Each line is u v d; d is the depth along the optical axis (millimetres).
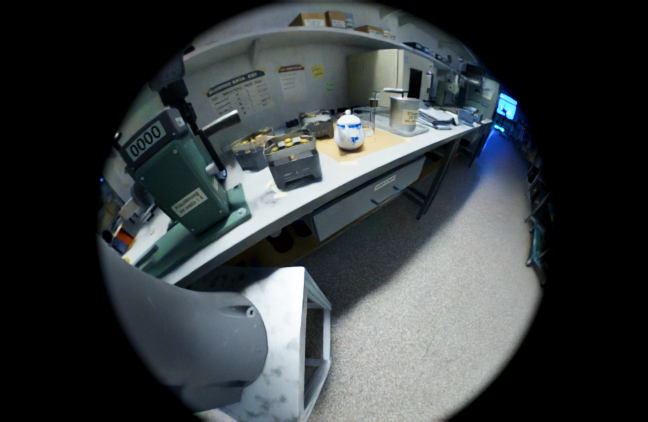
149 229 345
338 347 767
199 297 185
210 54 224
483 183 1483
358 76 594
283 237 921
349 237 1269
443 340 649
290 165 284
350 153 389
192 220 224
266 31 228
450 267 946
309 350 771
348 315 889
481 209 1222
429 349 642
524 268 684
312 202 292
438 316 758
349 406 508
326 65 564
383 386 562
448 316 737
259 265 967
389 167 360
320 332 840
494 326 555
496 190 1367
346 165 351
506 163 1822
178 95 173
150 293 87
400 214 1346
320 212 373
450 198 1387
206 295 210
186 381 83
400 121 455
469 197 1357
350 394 562
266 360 217
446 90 727
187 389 82
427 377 528
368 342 760
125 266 66
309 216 388
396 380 570
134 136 86
